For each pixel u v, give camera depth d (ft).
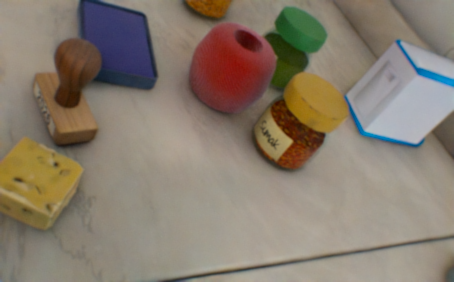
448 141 1.689
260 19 1.711
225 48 1.073
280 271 0.934
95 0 1.205
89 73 0.816
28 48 1.029
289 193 1.112
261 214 1.019
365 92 1.483
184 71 1.253
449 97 1.404
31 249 0.725
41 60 1.023
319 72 1.642
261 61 1.098
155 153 0.993
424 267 1.164
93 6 1.191
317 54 1.739
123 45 1.138
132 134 1.000
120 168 0.920
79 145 0.911
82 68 0.799
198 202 0.956
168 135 1.051
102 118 0.990
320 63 1.697
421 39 1.836
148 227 0.856
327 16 2.069
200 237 0.897
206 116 1.164
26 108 0.911
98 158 0.911
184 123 1.106
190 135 1.087
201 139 1.095
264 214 1.023
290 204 1.087
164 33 1.336
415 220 1.289
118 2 1.333
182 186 0.965
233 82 1.089
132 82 1.085
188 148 1.053
